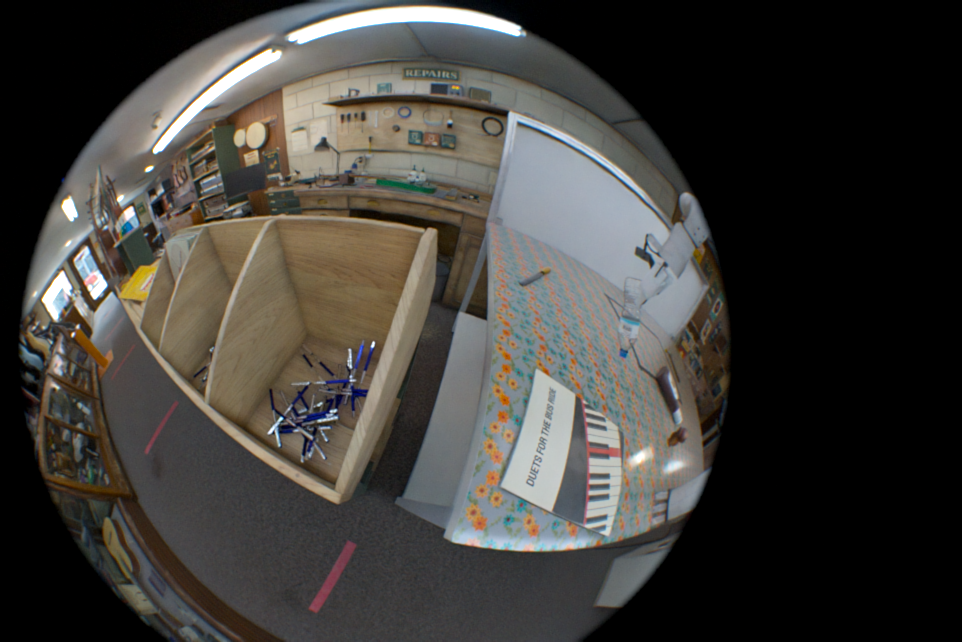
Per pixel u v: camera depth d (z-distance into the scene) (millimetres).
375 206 1259
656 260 355
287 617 405
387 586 594
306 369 472
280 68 445
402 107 912
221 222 329
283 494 882
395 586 593
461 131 963
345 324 431
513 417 275
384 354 220
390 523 817
